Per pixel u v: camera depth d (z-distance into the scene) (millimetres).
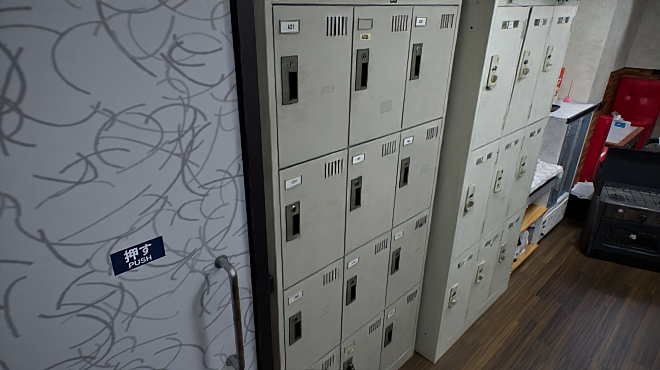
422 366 2189
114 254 792
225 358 1098
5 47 592
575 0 2015
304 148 1177
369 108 1331
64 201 703
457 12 1525
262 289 1093
